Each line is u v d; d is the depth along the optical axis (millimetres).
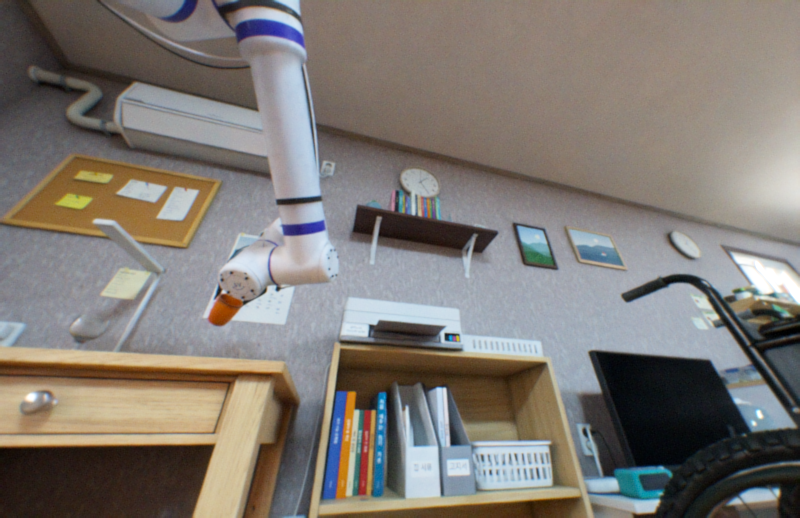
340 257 1408
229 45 1507
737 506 879
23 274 1007
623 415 1089
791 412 454
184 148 1421
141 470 830
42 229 1100
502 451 883
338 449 797
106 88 1574
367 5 1375
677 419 1148
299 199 613
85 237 1130
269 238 748
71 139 1346
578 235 2049
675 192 2440
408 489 739
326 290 1293
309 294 1261
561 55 1562
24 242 1061
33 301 974
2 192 1134
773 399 1406
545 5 1382
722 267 2398
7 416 429
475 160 2140
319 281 675
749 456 434
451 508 957
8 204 1116
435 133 1949
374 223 1455
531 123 1895
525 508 1017
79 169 1267
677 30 1472
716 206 2592
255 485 809
